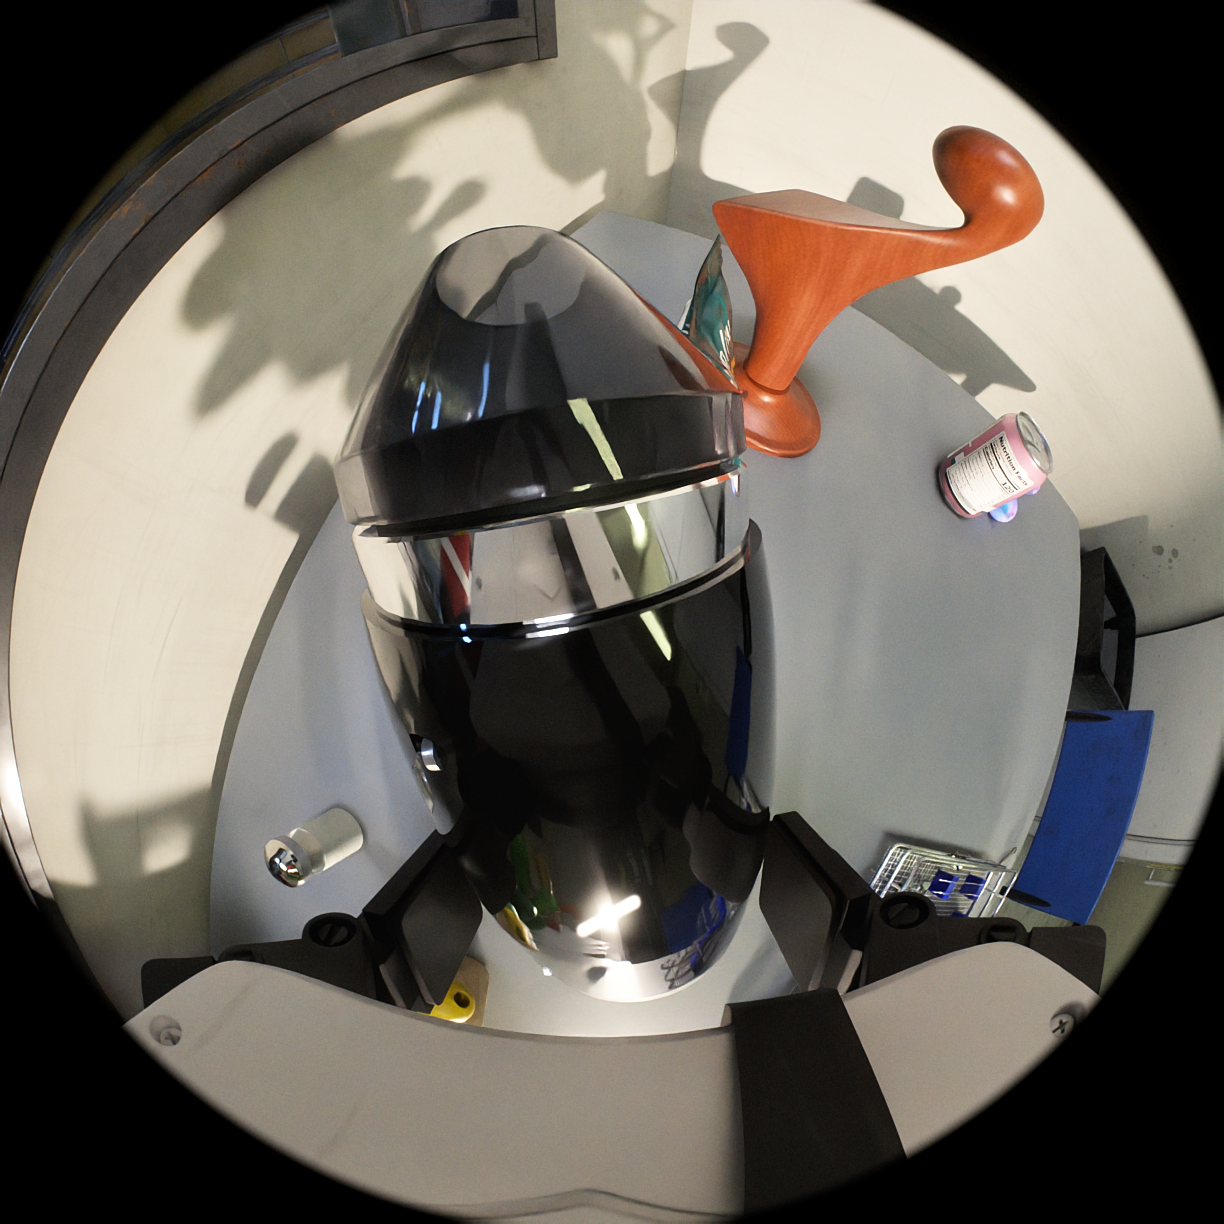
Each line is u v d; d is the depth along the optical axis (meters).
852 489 0.277
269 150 0.055
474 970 0.194
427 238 0.214
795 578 0.263
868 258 0.117
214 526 0.185
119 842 0.100
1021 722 0.237
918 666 0.251
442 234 0.223
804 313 0.180
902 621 0.257
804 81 0.155
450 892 0.070
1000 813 0.219
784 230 0.128
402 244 0.199
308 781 0.235
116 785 0.112
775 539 0.269
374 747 0.242
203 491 0.165
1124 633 0.404
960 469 0.242
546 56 0.106
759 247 0.151
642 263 0.324
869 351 0.308
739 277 0.323
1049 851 0.278
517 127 0.178
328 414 0.242
